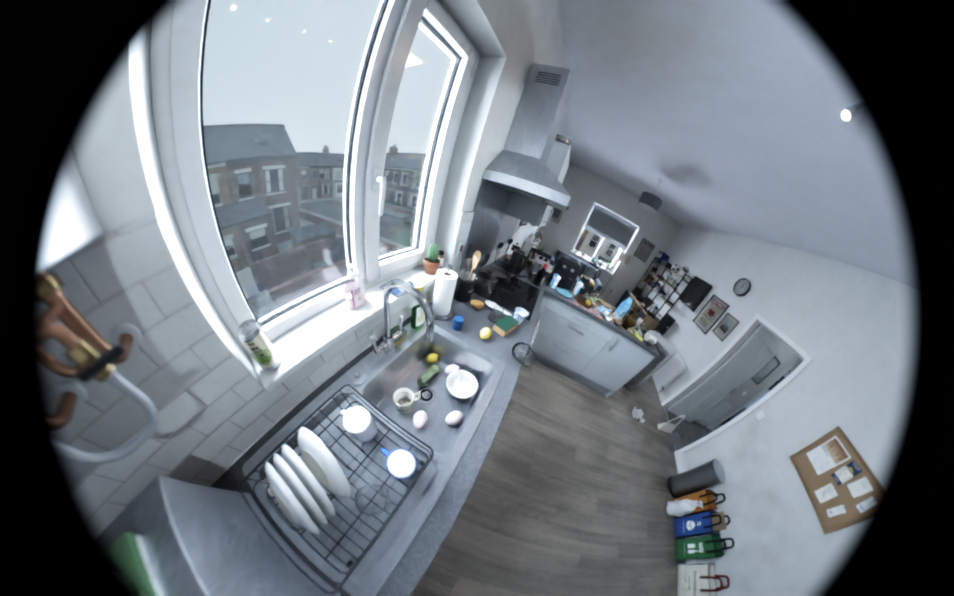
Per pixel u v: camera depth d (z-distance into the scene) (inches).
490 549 26.14
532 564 22.98
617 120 44.03
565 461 49.68
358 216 19.51
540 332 75.88
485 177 32.49
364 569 6.28
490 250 61.97
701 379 59.95
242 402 8.86
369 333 25.89
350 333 21.99
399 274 33.60
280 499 5.79
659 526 26.34
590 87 32.44
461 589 16.62
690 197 60.68
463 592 16.01
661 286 128.13
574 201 153.10
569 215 162.59
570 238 174.02
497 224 54.88
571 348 72.86
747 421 23.89
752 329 34.74
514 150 32.03
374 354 26.06
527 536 29.63
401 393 27.10
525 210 52.74
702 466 30.81
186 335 3.78
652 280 139.01
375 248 24.26
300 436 10.27
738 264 46.66
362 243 22.45
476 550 25.56
